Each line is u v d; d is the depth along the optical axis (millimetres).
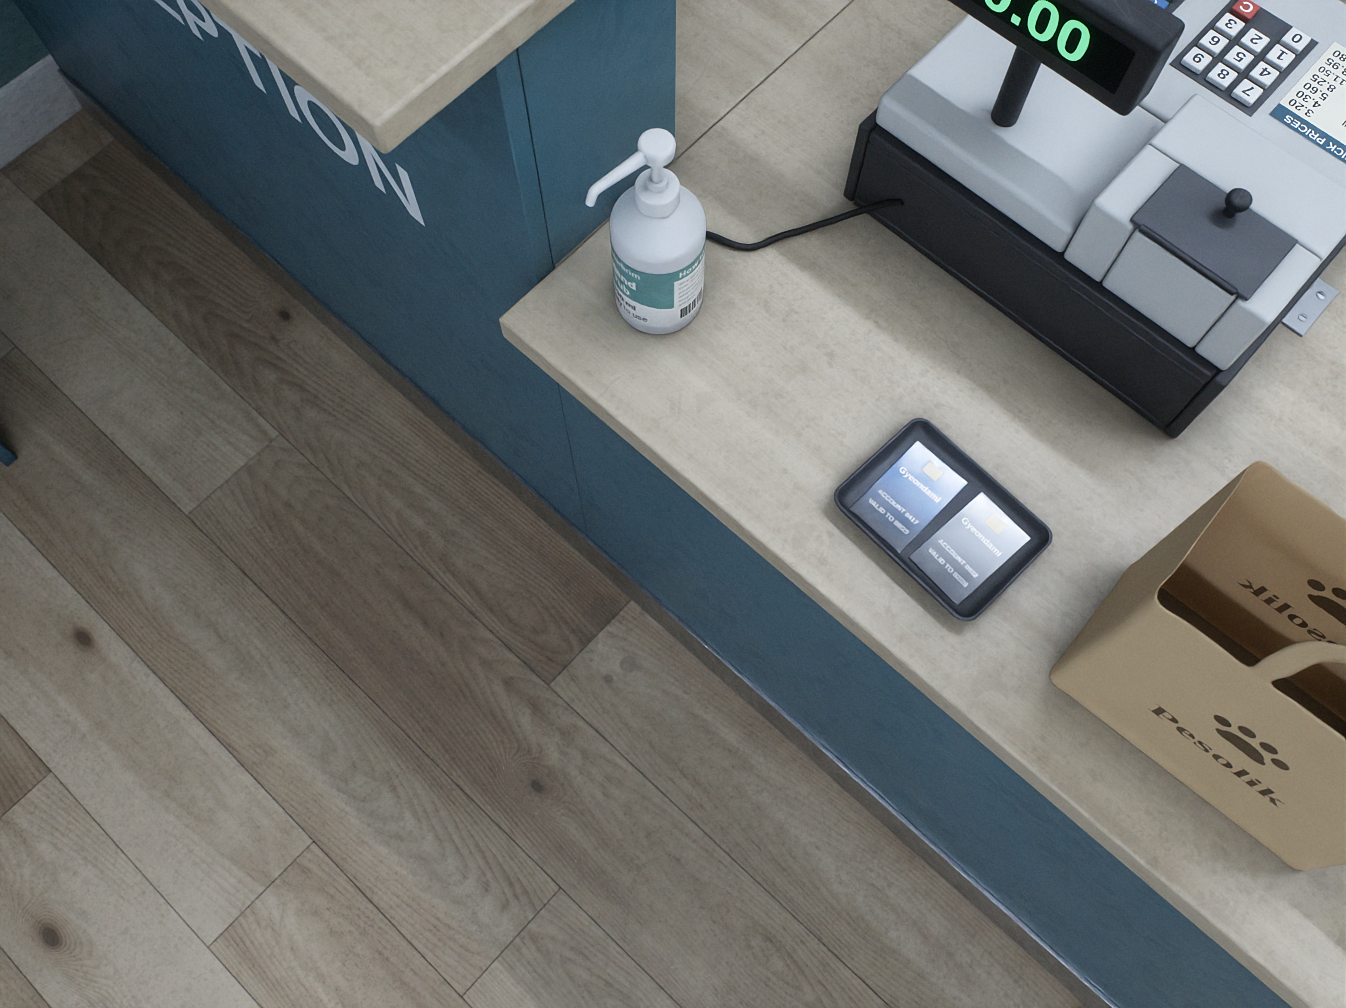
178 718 1648
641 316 980
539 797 1611
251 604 1708
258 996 1519
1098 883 1129
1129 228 844
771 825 1599
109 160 1987
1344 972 826
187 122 1551
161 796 1609
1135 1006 1367
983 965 1537
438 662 1678
